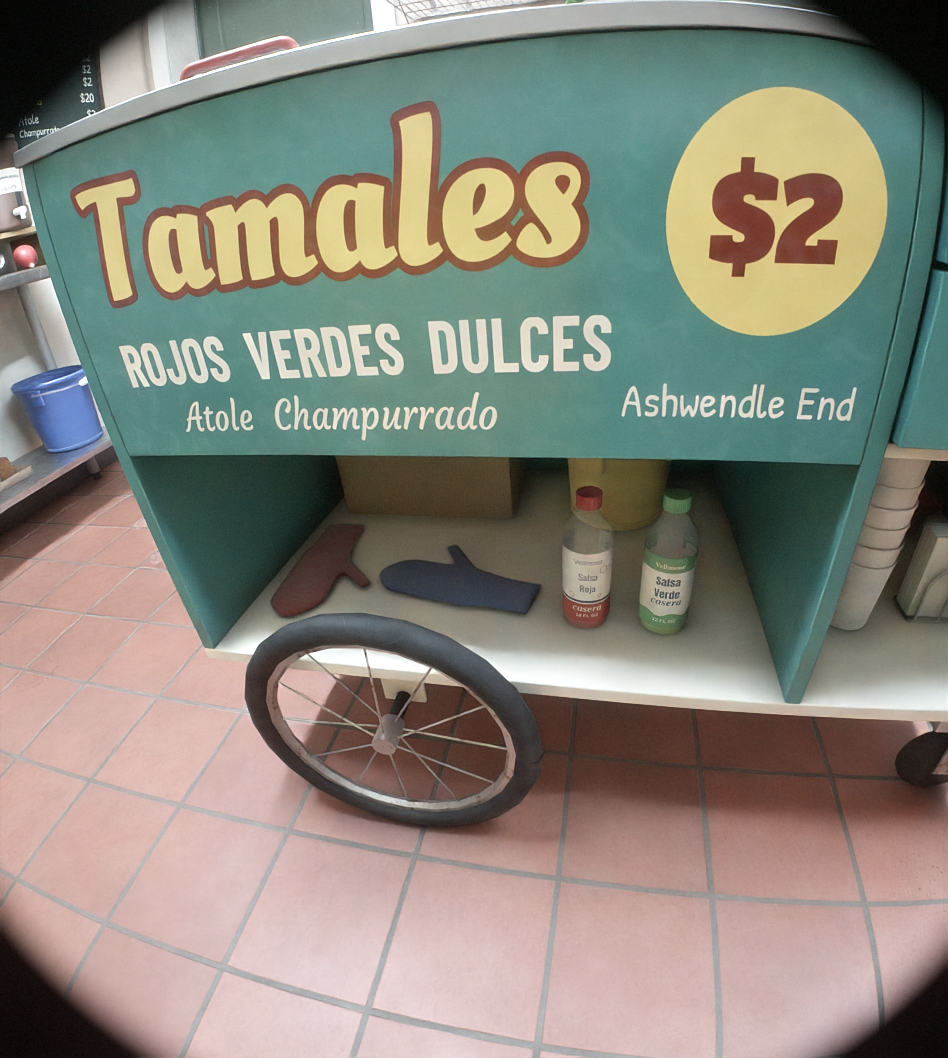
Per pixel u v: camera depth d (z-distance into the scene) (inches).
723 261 14.63
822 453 16.96
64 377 62.58
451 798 32.36
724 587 30.14
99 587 54.48
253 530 31.91
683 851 28.38
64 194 16.78
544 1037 21.54
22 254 54.29
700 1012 21.68
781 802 30.10
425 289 16.67
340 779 30.48
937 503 30.74
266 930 26.14
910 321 14.30
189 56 82.75
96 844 30.24
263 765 35.12
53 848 29.84
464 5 69.40
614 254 15.12
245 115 14.67
